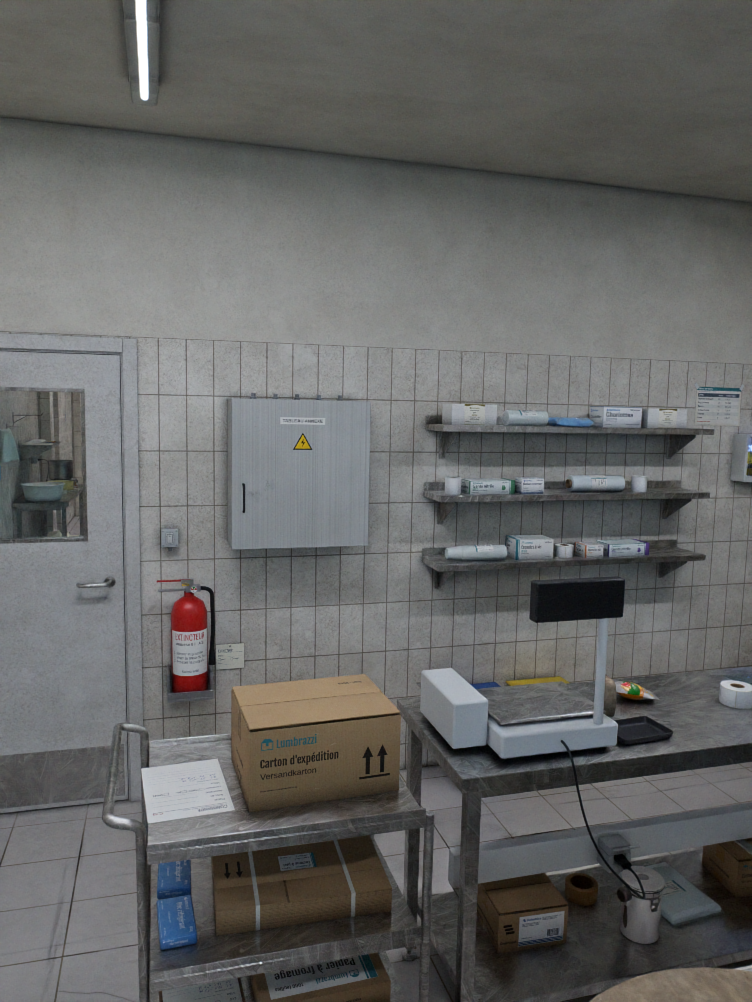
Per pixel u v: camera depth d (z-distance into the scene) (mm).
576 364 3950
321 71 2627
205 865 2215
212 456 3496
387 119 3054
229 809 1916
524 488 3728
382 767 2011
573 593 2051
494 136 3218
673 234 4019
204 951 1864
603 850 2258
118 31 2366
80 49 2491
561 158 3478
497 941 2328
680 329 4097
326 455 3419
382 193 3569
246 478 3333
